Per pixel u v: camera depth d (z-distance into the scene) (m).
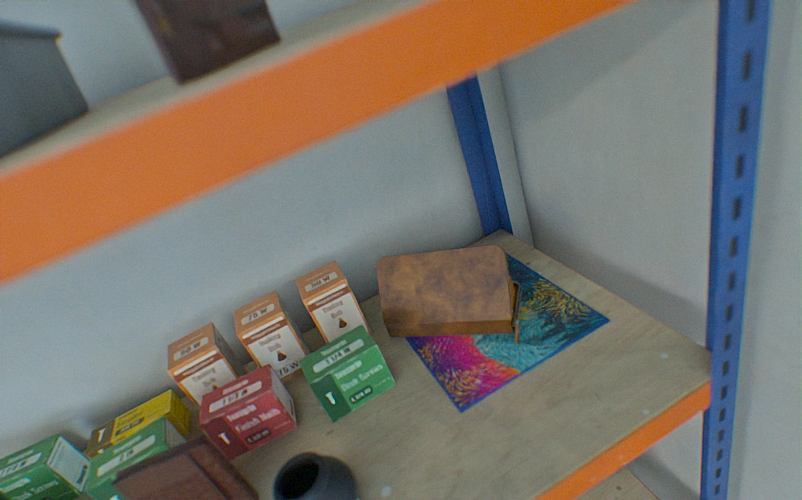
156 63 0.574
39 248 0.200
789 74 0.378
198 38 0.250
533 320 0.628
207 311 0.725
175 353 0.639
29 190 0.191
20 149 0.257
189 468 0.471
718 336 0.444
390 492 0.489
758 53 0.317
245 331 0.631
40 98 0.304
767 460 0.617
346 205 0.745
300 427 0.607
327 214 0.739
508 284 0.603
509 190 0.857
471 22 0.234
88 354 0.681
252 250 0.715
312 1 0.612
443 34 0.231
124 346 0.697
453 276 0.630
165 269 0.676
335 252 0.770
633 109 0.541
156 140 0.201
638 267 0.669
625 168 0.598
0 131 0.234
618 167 0.609
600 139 0.615
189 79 0.248
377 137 0.720
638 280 0.684
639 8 0.472
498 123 0.793
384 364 0.593
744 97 0.328
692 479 0.810
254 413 0.576
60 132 0.272
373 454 0.536
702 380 0.481
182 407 0.685
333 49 0.214
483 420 0.526
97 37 0.542
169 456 0.466
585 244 0.765
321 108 0.223
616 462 0.470
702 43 0.431
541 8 0.246
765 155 0.427
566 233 0.802
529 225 0.909
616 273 0.725
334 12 0.508
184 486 0.480
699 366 0.495
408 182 0.771
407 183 0.771
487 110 0.775
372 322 0.743
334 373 0.565
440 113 0.745
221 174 0.217
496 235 0.838
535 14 0.246
